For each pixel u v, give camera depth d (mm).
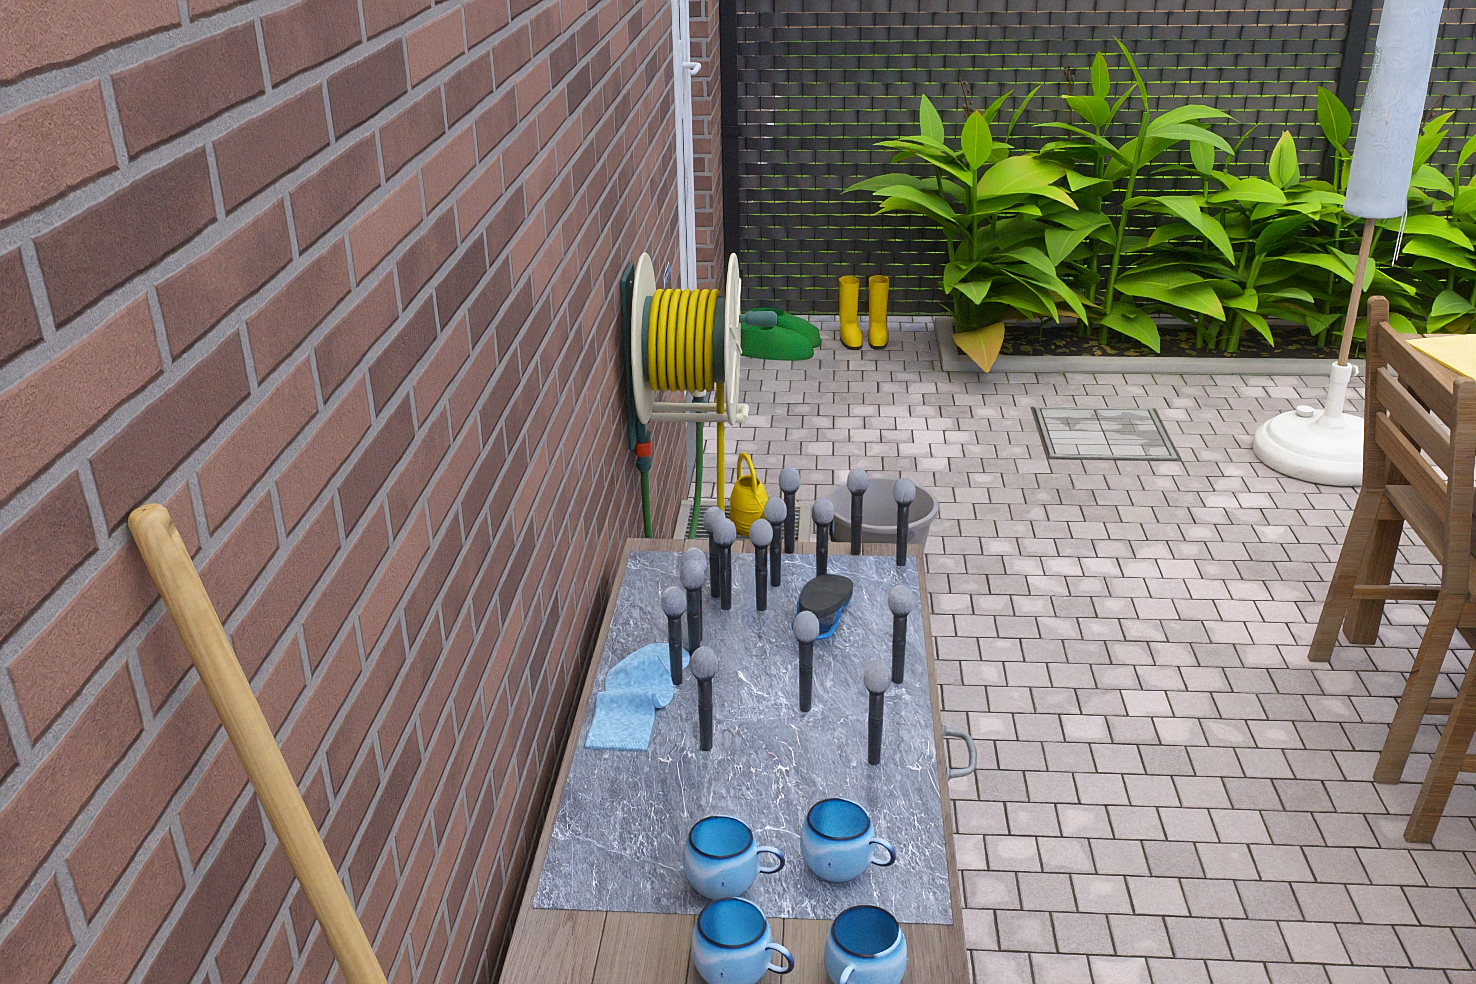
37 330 697
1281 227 4550
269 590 994
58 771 724
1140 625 3296
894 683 2094
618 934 1641
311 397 1068
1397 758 2725
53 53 707
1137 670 3129
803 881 1714
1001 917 2444
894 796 1857
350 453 1157
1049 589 3451
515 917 1816
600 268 2392
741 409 2883
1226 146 4422
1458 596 2551
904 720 2010
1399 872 2531
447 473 1453
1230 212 4718
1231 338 4814
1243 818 2671
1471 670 2427
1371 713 2968
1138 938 2395
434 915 1434
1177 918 2436
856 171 4961
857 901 1682
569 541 2149
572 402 2153
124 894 795
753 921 1591
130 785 799
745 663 2149
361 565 1190
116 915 786
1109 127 4827
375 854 1241
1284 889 2497
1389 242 4688
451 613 1479
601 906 1681
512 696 1775
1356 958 2347
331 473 1114
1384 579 3123
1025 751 2868
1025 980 2314
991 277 4842
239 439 939
